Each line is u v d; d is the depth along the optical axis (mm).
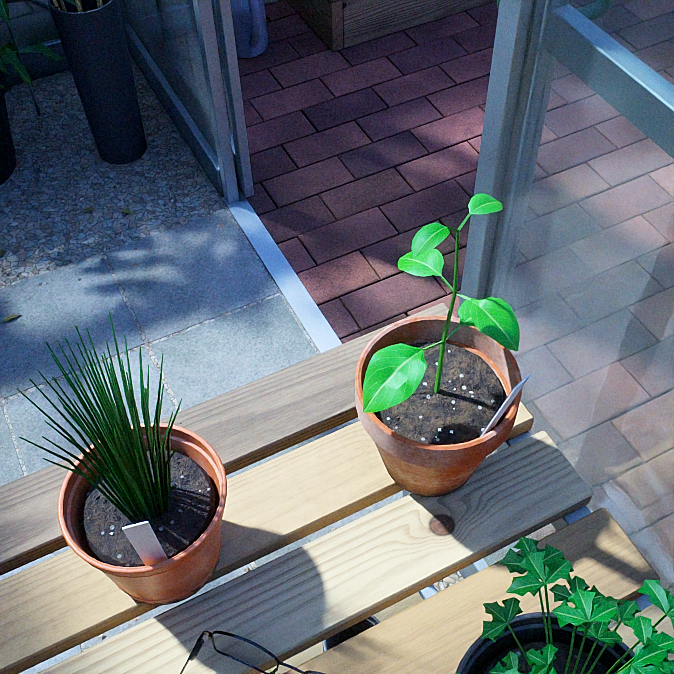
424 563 662
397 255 1971
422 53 2458
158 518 598
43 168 2177
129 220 2055
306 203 2083
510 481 704
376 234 2014
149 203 2090
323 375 774
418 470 637
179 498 608
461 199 2082
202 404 757
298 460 720
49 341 1829
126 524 595
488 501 694
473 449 602
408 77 2389
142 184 2133
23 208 2087
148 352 1808
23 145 2234
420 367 584
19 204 2096
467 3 2568
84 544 605
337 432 736
